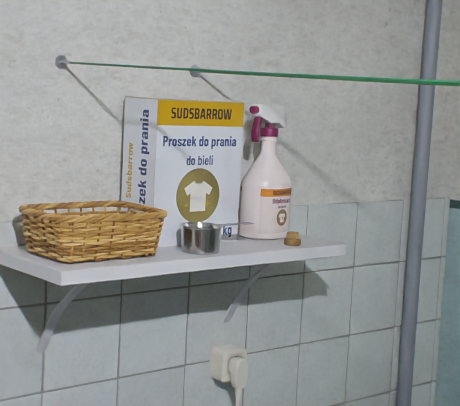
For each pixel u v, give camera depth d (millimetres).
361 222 2129
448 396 2353
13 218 1581
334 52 2015
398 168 2195
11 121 1557
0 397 1602
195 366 1869
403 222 2223
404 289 2232
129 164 1666
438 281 2336
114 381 1748
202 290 1856
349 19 2031
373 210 2150
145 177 1632
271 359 2001
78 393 1701
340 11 2011
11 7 1533
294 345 2043
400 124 2180
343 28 2023
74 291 1545
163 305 1799
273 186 1767
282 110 1802
